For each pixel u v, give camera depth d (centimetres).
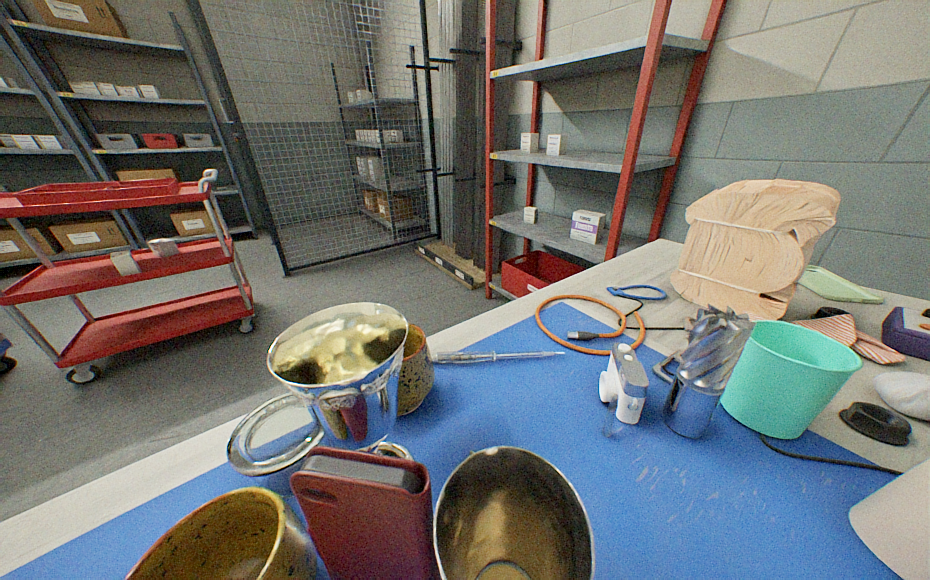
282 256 262.1
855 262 107.0
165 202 152.7
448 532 17.5
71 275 161.4
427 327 197.3
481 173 234.0
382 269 277.9
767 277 47.9
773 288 47.8
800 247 44.5
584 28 157.6
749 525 26.3
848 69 99.0
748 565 24.1
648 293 60.2
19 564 26.6
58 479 121.3
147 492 30.2
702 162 132.1
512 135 216.8
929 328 43.1
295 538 20.1
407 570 18.9
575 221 159.1
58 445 133.7
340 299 231.9
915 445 33.0
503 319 53.6
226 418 140.2
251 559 23.6
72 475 122.1
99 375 164.8
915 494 23.3
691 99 126.7
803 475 29.8
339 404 19.9
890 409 36.6
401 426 35.0
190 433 134.3
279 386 156.0
